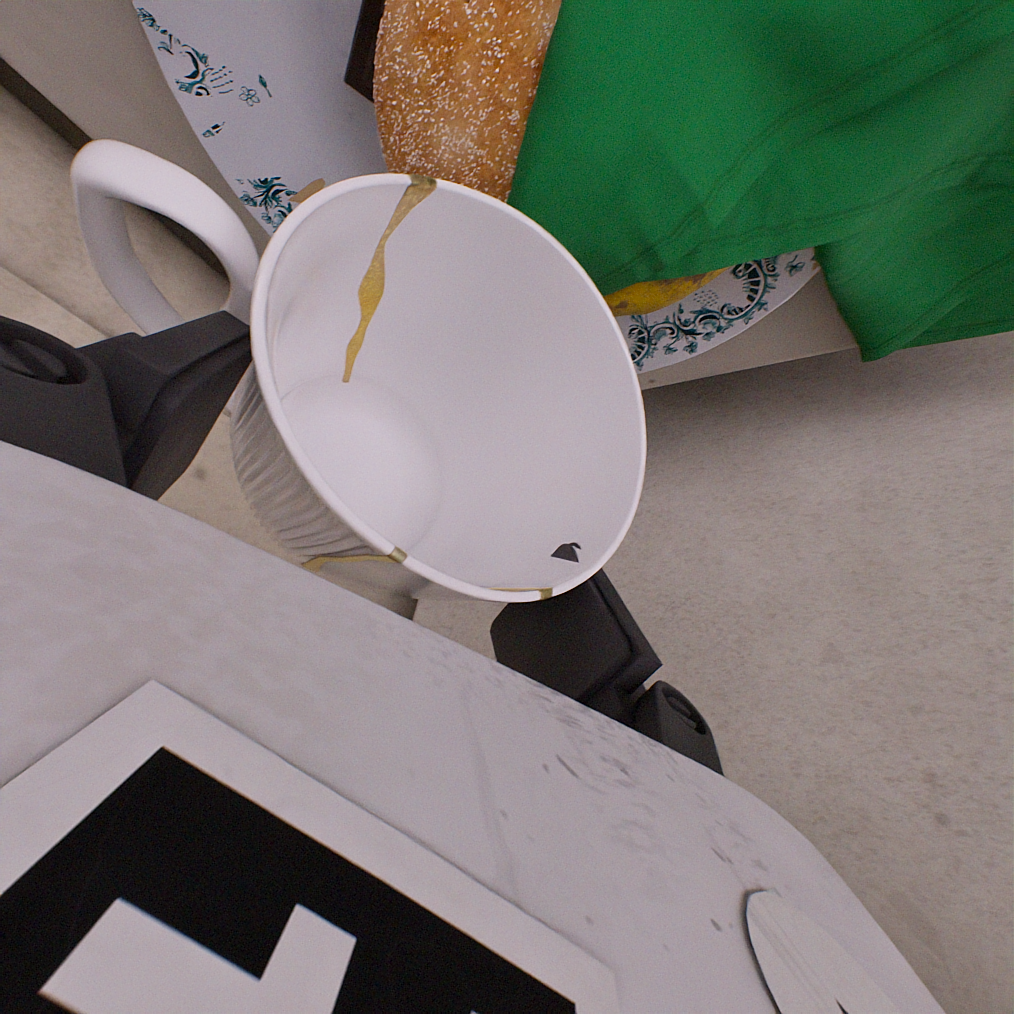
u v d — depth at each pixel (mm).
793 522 347
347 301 123
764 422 395
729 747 305
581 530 123
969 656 266
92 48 248
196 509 403
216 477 414
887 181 183
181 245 398
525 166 156
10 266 324
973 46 146
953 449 316
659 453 435
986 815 237
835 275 219
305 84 229
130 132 283
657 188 163
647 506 417
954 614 277
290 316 105
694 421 431
